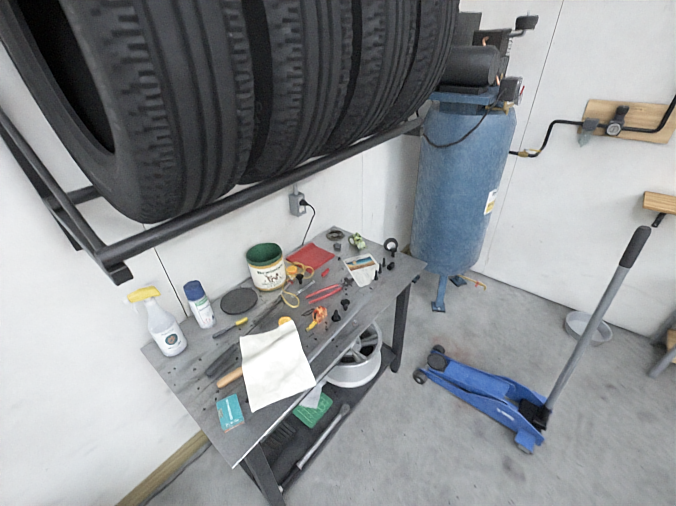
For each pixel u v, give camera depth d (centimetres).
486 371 192.2
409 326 224.2
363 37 60.9
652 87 152.0
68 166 81.6
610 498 138.0
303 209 150.5
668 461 148.4
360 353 183.9
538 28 169.1
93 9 30.0
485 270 262.2
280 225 150.1
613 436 158.7
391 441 161.9
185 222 57.6
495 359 198.9
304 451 141.8
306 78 52.2
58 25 68.5
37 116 73.9
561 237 211.4
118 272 51.1
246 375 99.9
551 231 213.8
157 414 133.1
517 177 211.8
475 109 155.0
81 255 91.0
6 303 81.6
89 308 97.7
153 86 35.3
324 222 176.2
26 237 80.1
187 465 156.2
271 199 139.9
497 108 153.8
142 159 40.7
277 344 107.1
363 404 178.7
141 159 40.7
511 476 146.8
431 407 175.5
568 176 192.3
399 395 182.2
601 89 164.2
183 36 35.8
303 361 104.5
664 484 141.1
